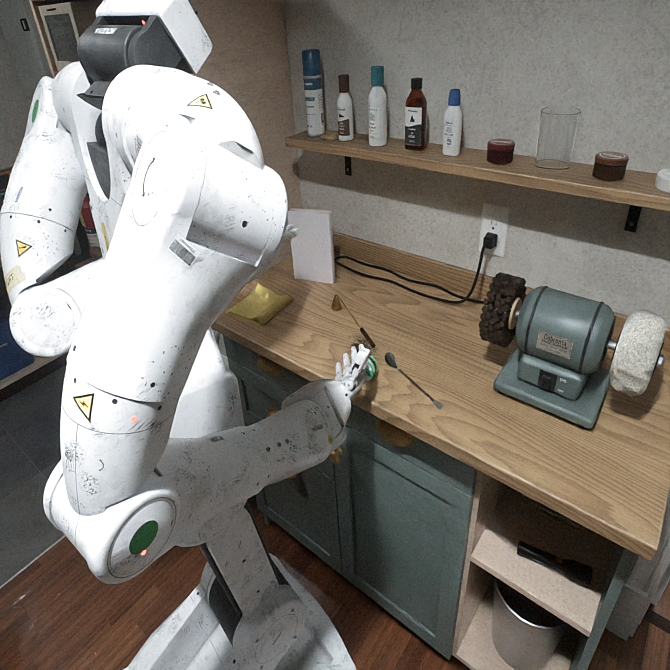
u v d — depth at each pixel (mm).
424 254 1345
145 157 364
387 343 1134
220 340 2337
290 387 1265
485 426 902
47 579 1700
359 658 1436
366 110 1272
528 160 1023
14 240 616
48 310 628
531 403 920
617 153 895
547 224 1089
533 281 1168
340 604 1568
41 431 2312
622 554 827
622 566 837
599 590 1018
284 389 1289
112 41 475
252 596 897
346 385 836
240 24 1204
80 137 560
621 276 1032
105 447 358
